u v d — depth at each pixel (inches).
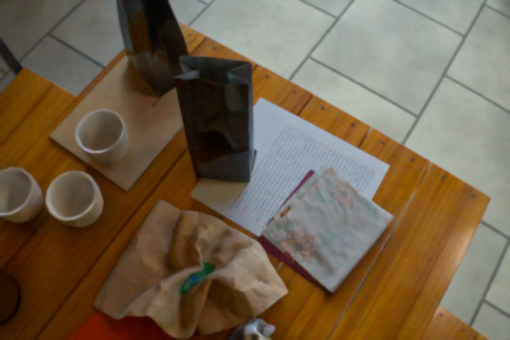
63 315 29.72
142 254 30.55
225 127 27.17
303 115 35.89
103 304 29.59
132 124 35.36
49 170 33.93
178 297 29.41
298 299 30.34
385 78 71.61
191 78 23.92
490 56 73.83
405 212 32.79
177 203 32.96
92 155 31.70
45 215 32.53
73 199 32.62
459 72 72.35
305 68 72.19
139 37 31.50
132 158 34.21
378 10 77.33
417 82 71.41
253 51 73.46
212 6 77.32
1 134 47.25
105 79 37.04
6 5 78.06
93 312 29.73
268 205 32.93
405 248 31.74
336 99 69.95
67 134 35.01
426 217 32.64
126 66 37.55
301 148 34.73
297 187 33.40
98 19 76.30
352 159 34.40
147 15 29.06
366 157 34.48
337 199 32.77
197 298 28.31
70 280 30.68
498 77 72.13
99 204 31.08
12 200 32.54
